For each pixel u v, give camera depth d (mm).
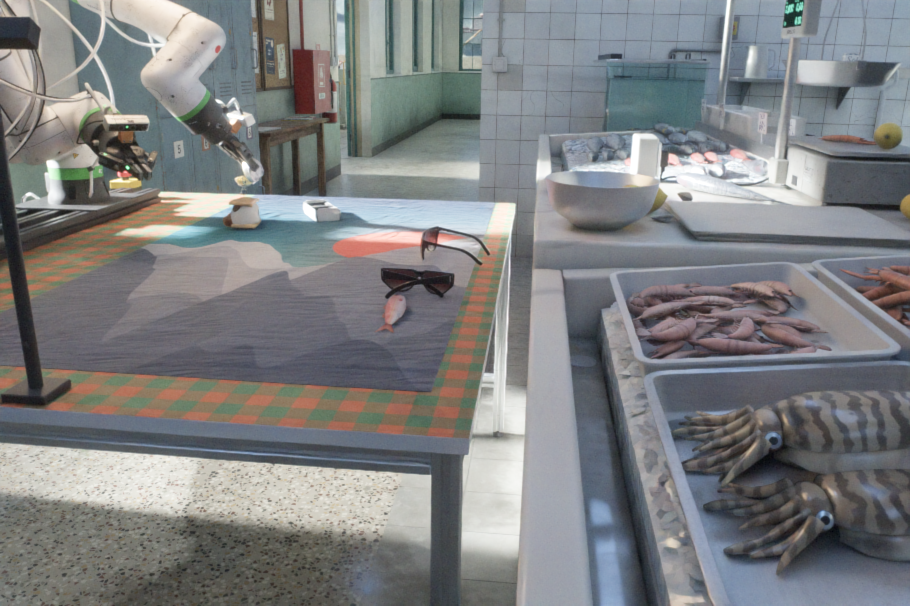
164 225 1991
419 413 948
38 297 1377
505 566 1904
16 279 927
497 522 2088
